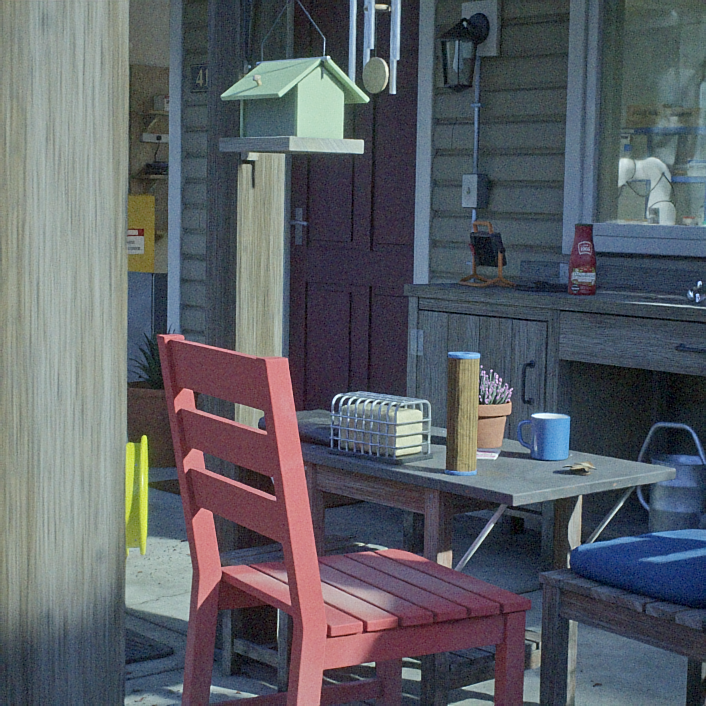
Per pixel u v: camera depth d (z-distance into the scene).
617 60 5.328
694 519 4.398
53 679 1.240
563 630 2.973
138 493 4.592
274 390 2.501
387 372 6.248
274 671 3.814
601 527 3.437
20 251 1.188
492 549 5.184
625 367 4.824
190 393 2.879
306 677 2.579
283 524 2.553
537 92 5.383
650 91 12.708
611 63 5.245
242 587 2.882
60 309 1.215
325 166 6.465
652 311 4.311
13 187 1.179
